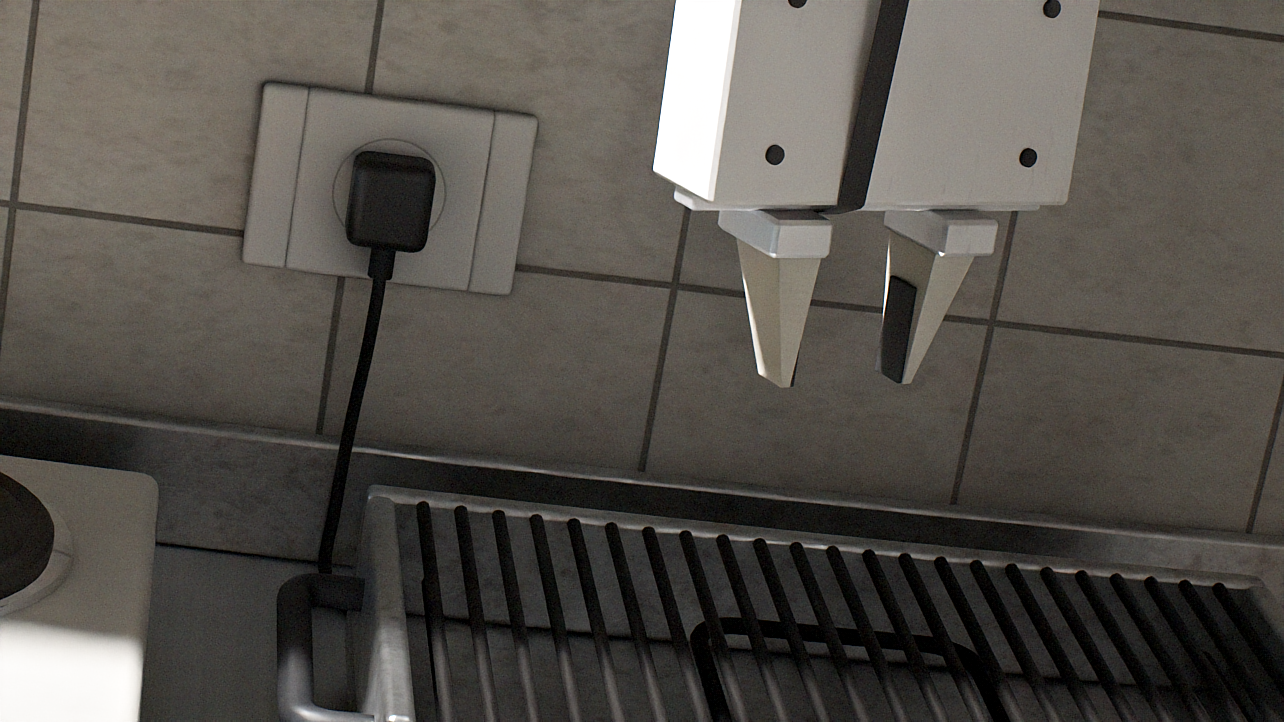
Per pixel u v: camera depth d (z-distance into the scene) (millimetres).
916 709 1224
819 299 1349
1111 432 1368
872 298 1349
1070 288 1350
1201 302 1352
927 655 1262
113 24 1314
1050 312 1352
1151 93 1327
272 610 1311
